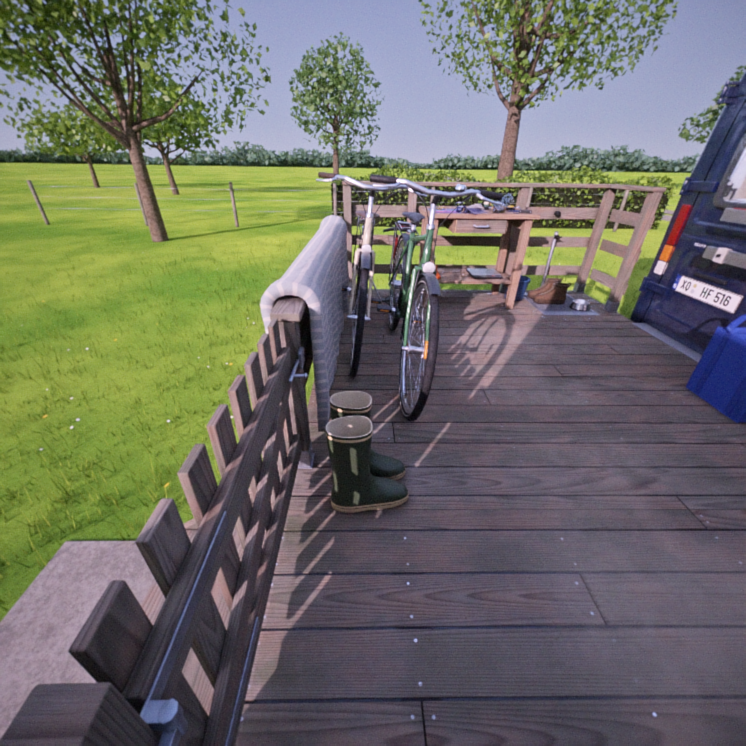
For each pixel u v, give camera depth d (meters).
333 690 0.859
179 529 0.526
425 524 1.259
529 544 1.199
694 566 1.142
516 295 3.349
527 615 1.009
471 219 2.803
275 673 0.886
